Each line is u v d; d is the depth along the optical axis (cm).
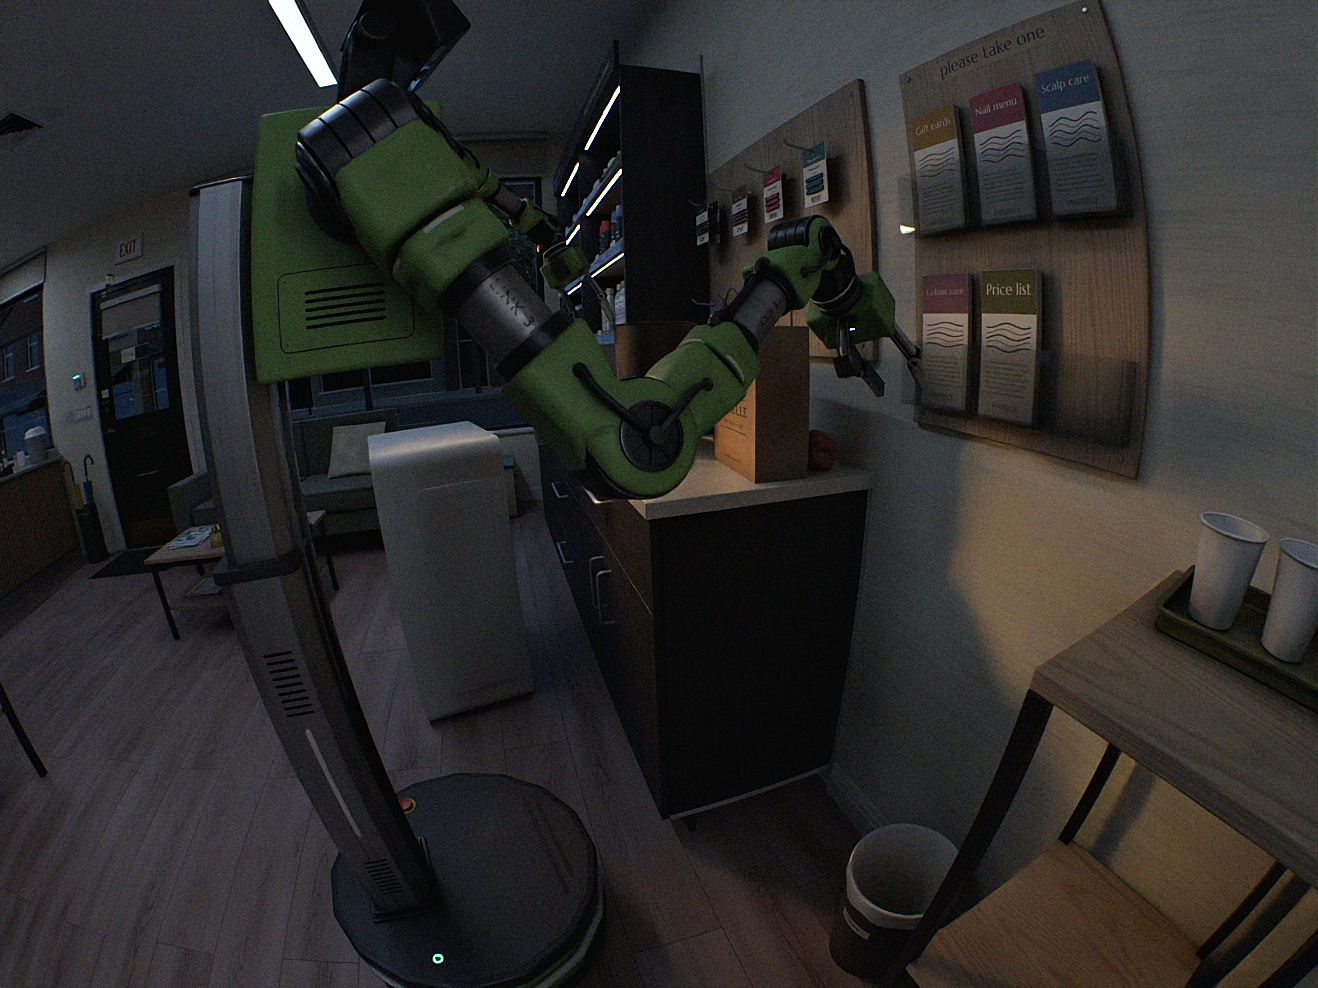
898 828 78.0
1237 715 18.5
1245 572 24.9
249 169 256.7
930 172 67.6
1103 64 34.1
